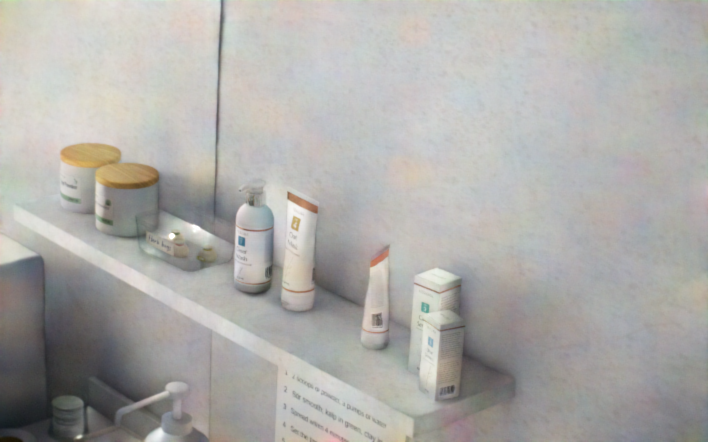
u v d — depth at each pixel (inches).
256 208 97.38
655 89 78.64
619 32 79.63
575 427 86.78
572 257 84.73
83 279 121.16
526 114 85.26
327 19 95.42
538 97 84.41
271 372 105.90
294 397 104.24
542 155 84.96
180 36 106.43
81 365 123.82
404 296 94.97
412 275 94.13
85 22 114.55
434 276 87.88
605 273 83.24
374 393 86.81
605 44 80.43
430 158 91.22
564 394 86.94
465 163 89.26
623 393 83.80
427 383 86.62
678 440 81.58
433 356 85.77
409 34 90.60
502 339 89.67
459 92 88.58
